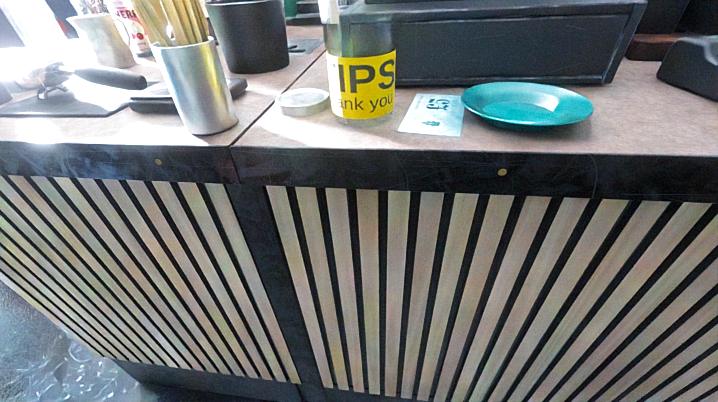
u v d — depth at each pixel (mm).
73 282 641
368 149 299
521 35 380
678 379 544
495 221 381
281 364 761
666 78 401
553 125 302
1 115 428
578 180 288
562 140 295
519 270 429
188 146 326
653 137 291
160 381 981
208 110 330
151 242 507
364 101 318
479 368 643
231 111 352
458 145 298
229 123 352
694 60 366
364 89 311
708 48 353
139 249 524
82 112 414
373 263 462
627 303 456
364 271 477
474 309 499
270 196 407
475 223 402
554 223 370
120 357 867
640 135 295
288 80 503
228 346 736
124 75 448
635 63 481
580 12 358
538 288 446
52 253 571
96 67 448
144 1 261
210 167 339
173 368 891
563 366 570
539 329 508
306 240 469
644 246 380
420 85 448
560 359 557
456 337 559
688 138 286
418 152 292
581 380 593
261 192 407
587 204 361
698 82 362
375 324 570
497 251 428
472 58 404
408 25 390
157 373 937
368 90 312
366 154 302
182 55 294
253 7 482
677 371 543
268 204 421
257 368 779
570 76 403
